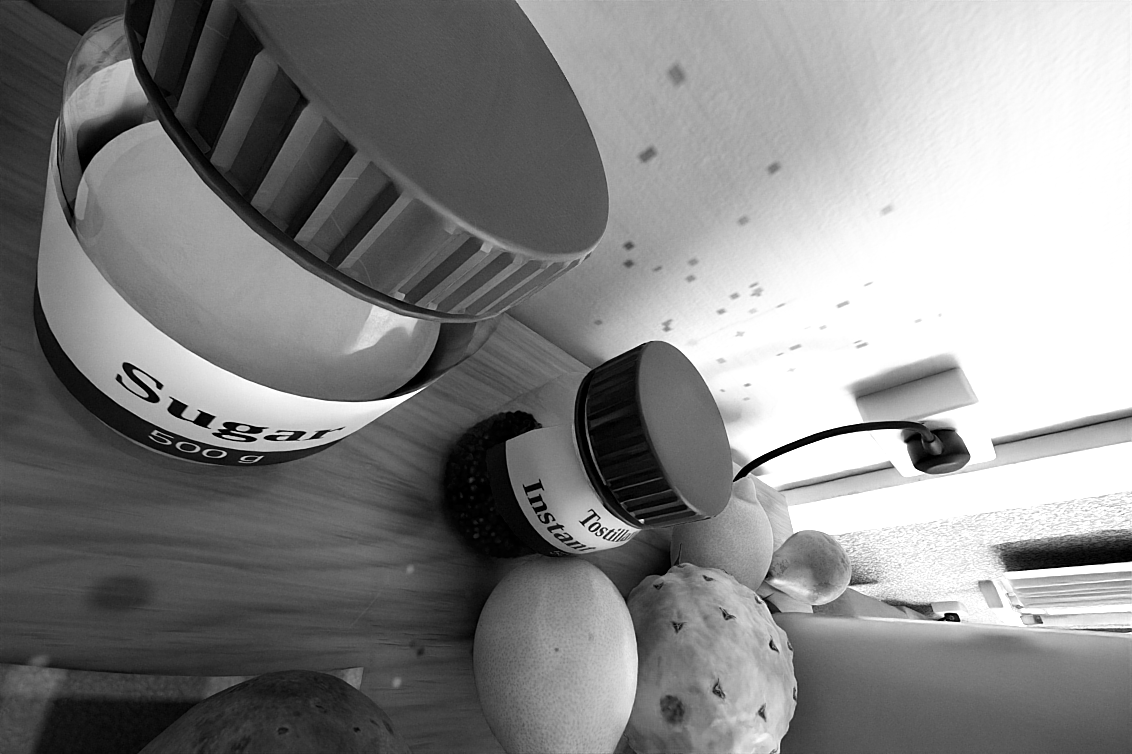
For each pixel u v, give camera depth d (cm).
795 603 41.7
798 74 16.9
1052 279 25.4
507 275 7.1
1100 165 19.7
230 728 7.7
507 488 15.1
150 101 5.5
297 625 13.0
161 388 8.4
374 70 5.4
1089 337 29.7
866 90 17.3
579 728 12.9
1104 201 21.2
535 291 8.5
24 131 12.4
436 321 7.7
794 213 22.0
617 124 18.5
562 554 16.2
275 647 12.5
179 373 7.9
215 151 5.3
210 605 11.8
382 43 5.7
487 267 6.6
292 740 7.7
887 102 17.7
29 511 10.1
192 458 10.9
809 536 38.7
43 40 13.5
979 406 31.7
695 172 20.2
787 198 21.3
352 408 9.5
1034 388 35.0
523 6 15.3
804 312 28.0
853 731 20.1
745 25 15.6
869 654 22.5
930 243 23.4
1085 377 33.6
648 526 14.9
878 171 20.1
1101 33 15.7
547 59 9.7
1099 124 18.2
